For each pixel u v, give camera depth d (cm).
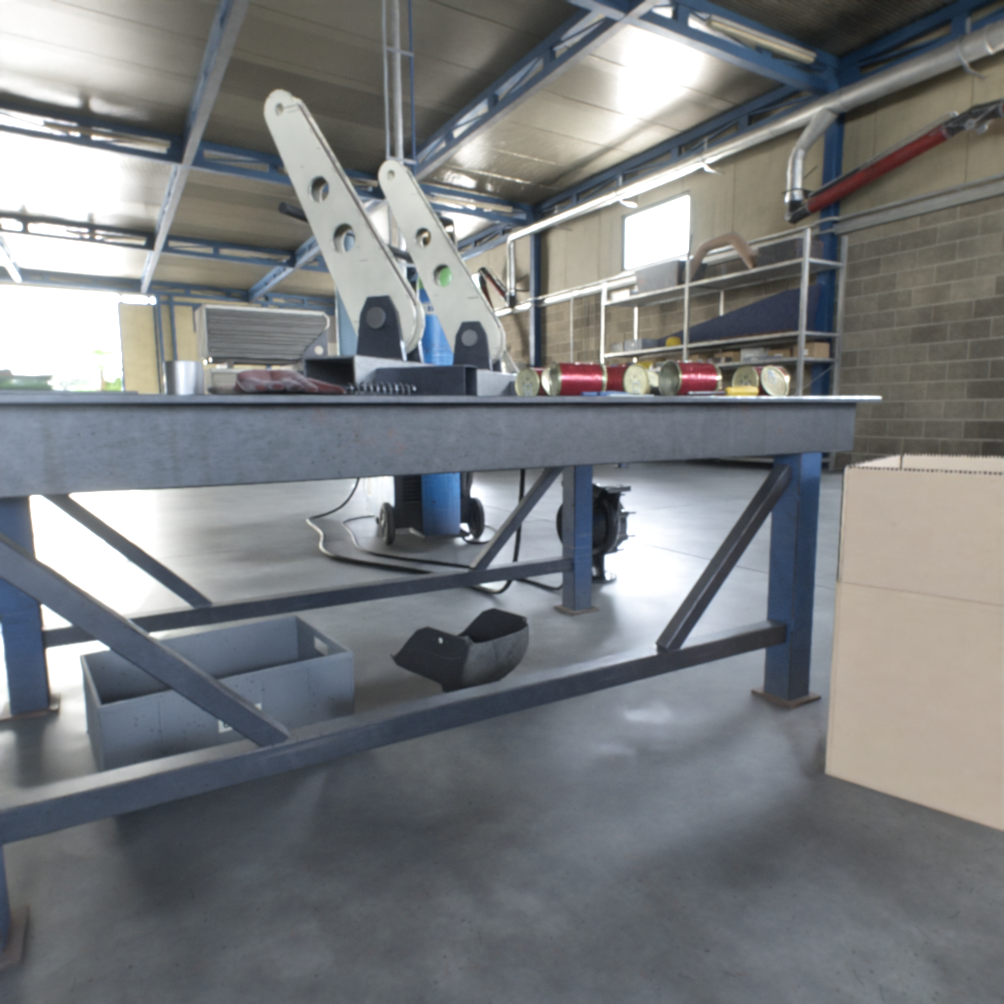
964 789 124.7
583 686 142.1
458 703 127.7
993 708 120.4
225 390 116.4
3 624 167.1
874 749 133.9
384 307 145.2
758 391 180.4
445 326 192.9
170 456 97.9
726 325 936.9
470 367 132.9
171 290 2192.7
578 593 252.8
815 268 816.8
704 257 918.8
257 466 103.9
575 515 248.1
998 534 117.2
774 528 173.5
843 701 136.8
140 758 133.3
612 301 1044.9
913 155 701.8
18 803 95.8
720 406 150.3
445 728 126.9
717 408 149.9
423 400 111.6
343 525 445.7
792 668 173.0
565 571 250.6
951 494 121.0
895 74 703.6
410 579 220.9
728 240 869.6
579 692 141.7
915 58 687.8
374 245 146.5
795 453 164.7
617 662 146.9
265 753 110.9
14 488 89.3
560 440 130.5
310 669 151.7
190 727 138.1
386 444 113.5
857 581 132.7
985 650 120.2
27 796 97.5
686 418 145.8
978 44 638.8
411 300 145.6
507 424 124.4
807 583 172.1
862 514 130.8
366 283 148.4
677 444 145.3
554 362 164.0
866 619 132.3
